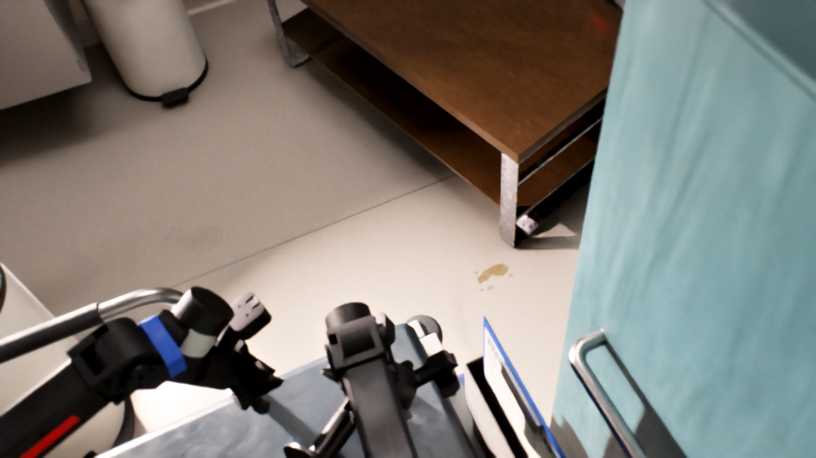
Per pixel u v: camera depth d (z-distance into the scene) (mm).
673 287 773
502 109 2053
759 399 707
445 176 2503
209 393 2121
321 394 1296
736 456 793
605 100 2420
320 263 2341
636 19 654
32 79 2371
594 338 1000
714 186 639
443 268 2294
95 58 2980
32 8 2212
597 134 2341
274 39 2970
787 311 615
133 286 2350
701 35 582
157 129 2734
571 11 2257
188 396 2121
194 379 934
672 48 621
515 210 2148
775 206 577
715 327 727
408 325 1367
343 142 2628
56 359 1762
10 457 807
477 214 2401
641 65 672
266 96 2790
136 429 2080
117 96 2849
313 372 1321
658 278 796
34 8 2214
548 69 2127
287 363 2153
